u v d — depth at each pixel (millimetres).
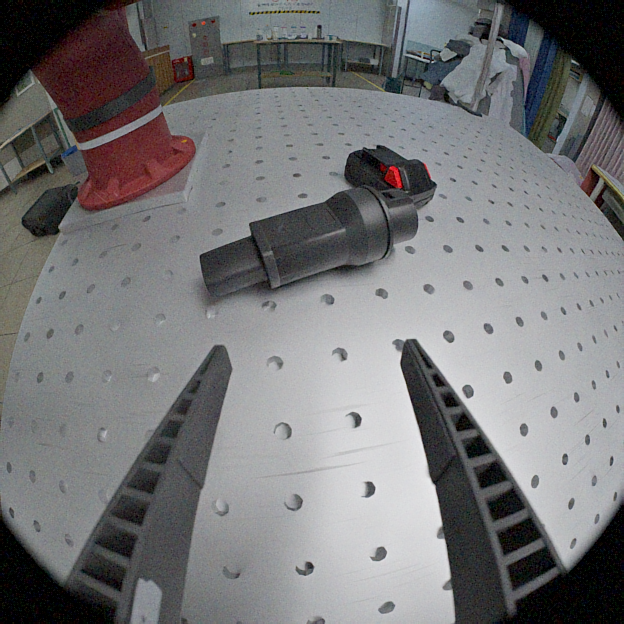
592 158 1144
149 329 215
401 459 167
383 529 140
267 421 181
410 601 105
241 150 386
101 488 140
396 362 207
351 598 111
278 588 116
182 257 259
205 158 375
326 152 383
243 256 205
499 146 516
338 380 199
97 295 233
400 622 94
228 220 289
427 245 278
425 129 491
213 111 522
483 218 317
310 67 4470
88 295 233
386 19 3339
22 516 99
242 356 207
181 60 3665
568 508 122
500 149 505
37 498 117
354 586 117
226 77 3918
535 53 1110
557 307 242
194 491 62
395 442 174
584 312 240
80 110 183
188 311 226
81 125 200
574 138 2487
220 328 219
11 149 1691
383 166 291
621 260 326
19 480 120
